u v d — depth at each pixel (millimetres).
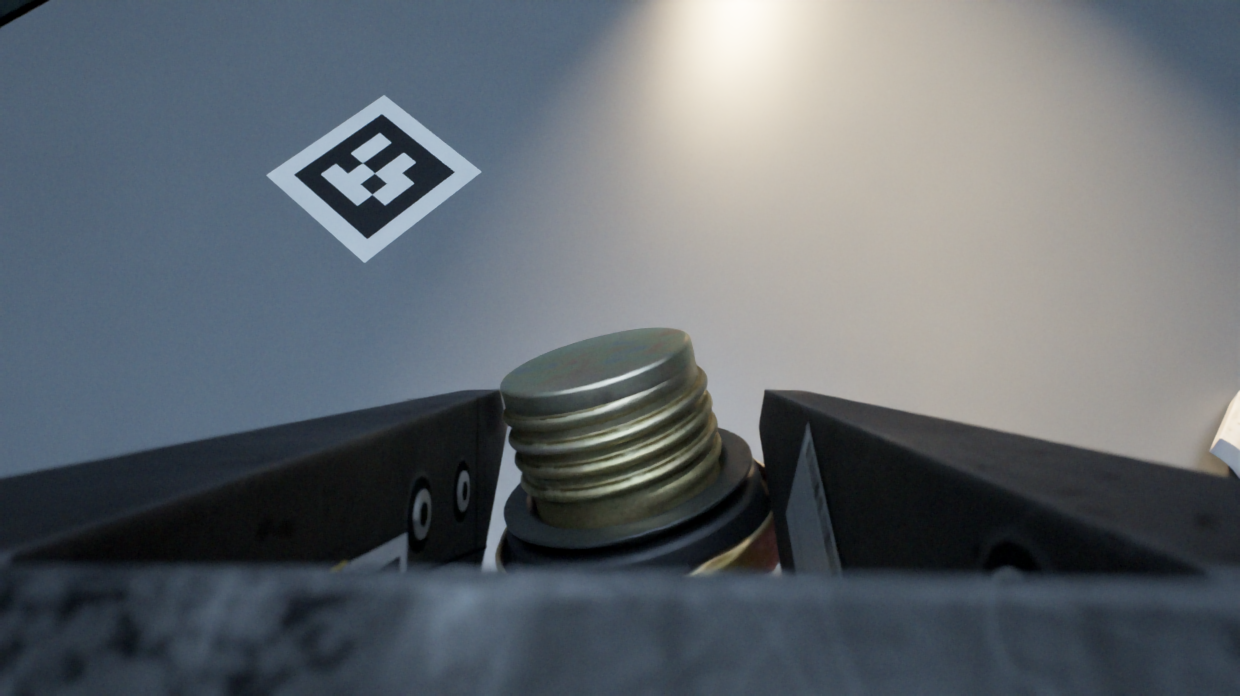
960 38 527
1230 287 437
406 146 465
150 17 509
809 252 438
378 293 416
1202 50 528
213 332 401
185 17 510
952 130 487
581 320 412
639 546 106
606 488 108
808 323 416
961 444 58
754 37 521
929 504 51
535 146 469
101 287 411
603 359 118
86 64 487
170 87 480
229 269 419
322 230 434
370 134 468
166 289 412
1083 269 439
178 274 417
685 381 113
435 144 466
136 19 507
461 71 496
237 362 393
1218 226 457
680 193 455
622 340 128
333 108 477
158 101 475
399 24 515
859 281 430
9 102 470
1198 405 401
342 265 423
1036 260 441
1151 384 406
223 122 469
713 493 111
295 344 399
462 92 488
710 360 403
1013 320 422
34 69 483
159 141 460
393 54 501
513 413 115
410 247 431
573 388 106
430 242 433
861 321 418
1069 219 456
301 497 52
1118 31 535
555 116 481
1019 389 402
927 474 52
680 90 495
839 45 520
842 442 74
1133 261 443
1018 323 421
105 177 446
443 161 460
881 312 421
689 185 459
